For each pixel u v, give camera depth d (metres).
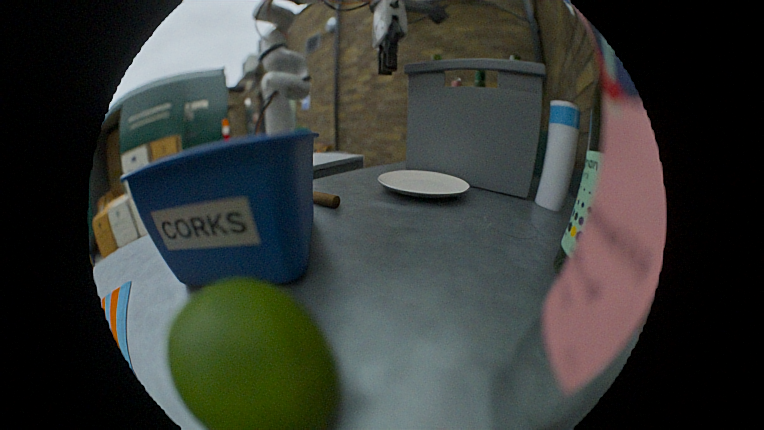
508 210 0.258
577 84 0.311
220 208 0.083
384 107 1.936
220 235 0.090
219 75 1.917
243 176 0.080
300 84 0.512
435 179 0.380
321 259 0.153
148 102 1.063
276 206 0.093
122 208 0.567
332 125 2.547
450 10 1.046
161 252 0.081
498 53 1.025
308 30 2.172
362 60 1.856
